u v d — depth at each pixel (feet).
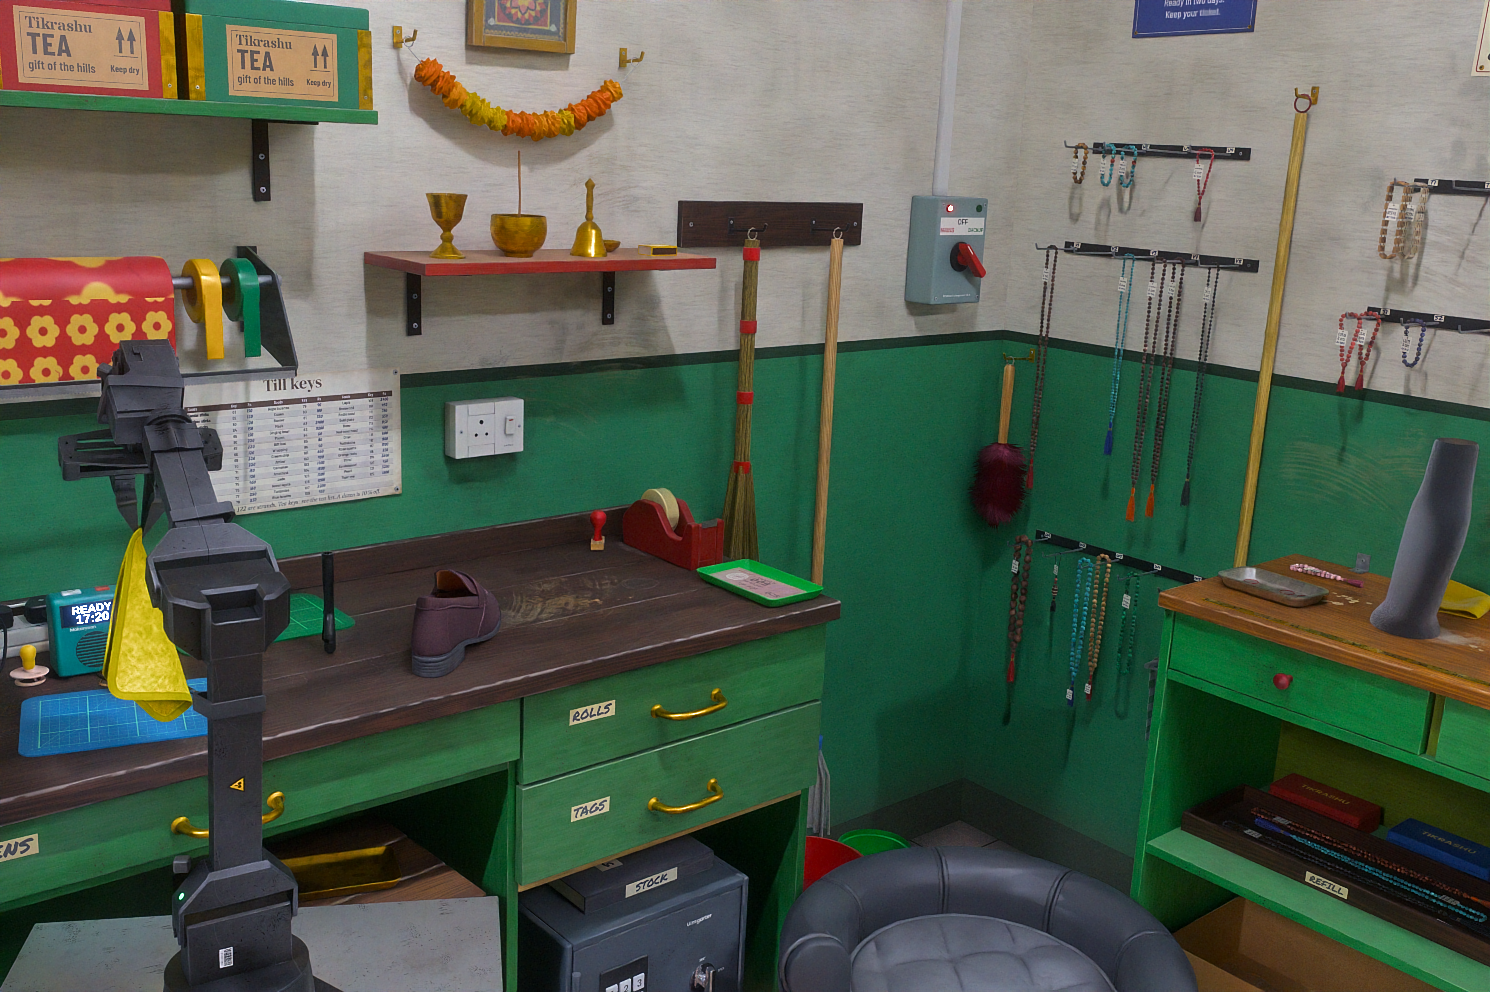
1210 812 8.340
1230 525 8.936
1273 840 8.058
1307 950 8.575
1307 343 8.400
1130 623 9.605
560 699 6.246
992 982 7.170
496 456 7.603
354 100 6.000
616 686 6.440
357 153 6.742
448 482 7.446
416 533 7.387
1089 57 9.307
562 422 7.833
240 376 6.051
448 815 6.724
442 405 7.325
